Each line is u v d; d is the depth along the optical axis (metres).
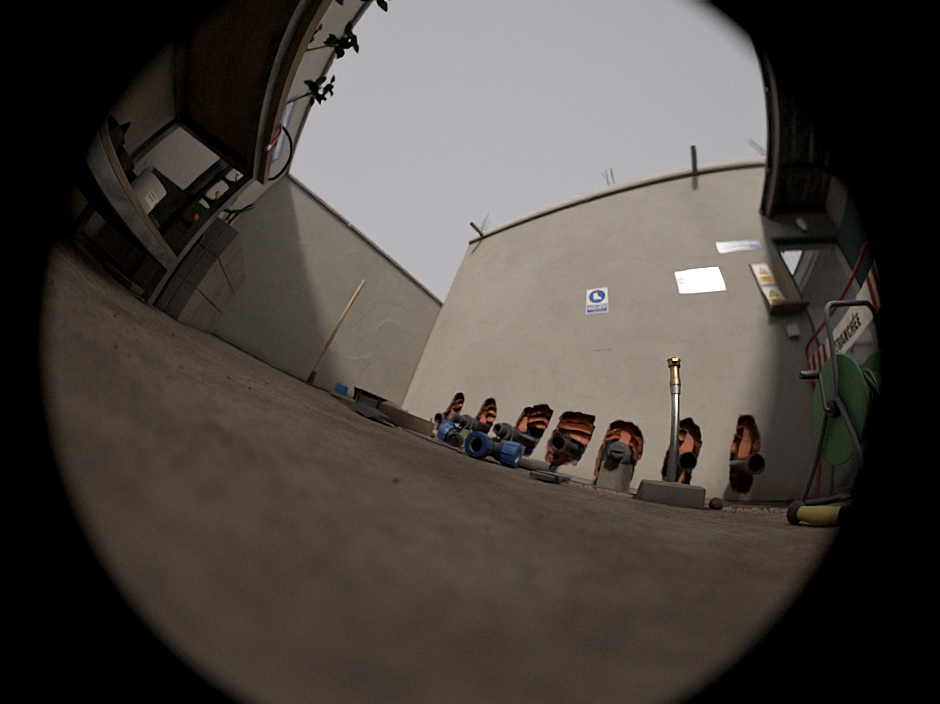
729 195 1.226
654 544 0.153
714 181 1.385
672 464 0.566
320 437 0.272
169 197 0.444
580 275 2.174
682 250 1.487
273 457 0.137
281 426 0.227
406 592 0.064
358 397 1.514
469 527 0.158
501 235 3.624
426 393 2.835
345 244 2.487
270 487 0.097
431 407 2.649
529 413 1.915
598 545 0.155
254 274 1.749
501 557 0.116
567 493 0.480
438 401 2.624
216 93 0.262
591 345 1.762
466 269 3.772
